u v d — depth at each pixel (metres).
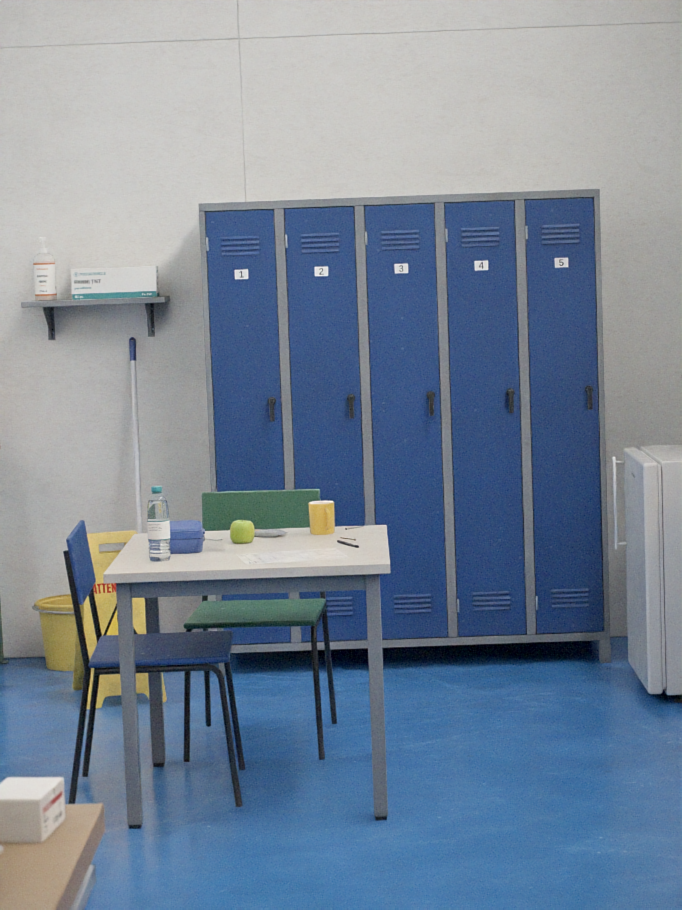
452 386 7.789
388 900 5.141
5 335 8.286
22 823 2.574
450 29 8.151
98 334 8.284
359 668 7.965
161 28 8.157
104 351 8.291
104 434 8.325
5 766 6.636
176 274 8.257
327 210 7.723
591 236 7.728
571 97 8.176
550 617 7.878
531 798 6.029
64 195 8.227
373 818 5.880
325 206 7.722
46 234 8.243
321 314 7.763
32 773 6.533
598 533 7.843
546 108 8.181
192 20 8.153
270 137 8.199
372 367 7.783
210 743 6.844
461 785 6.201
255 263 7.745
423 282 7.749
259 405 7.800
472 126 8.190
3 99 8.189
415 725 6.992
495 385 7.787
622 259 8.241
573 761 6.436
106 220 8.236
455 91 8.176
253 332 7.772
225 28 8.156
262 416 7.804
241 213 7.726
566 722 6.956
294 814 5.951
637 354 8.280
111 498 8.352
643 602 7.190
